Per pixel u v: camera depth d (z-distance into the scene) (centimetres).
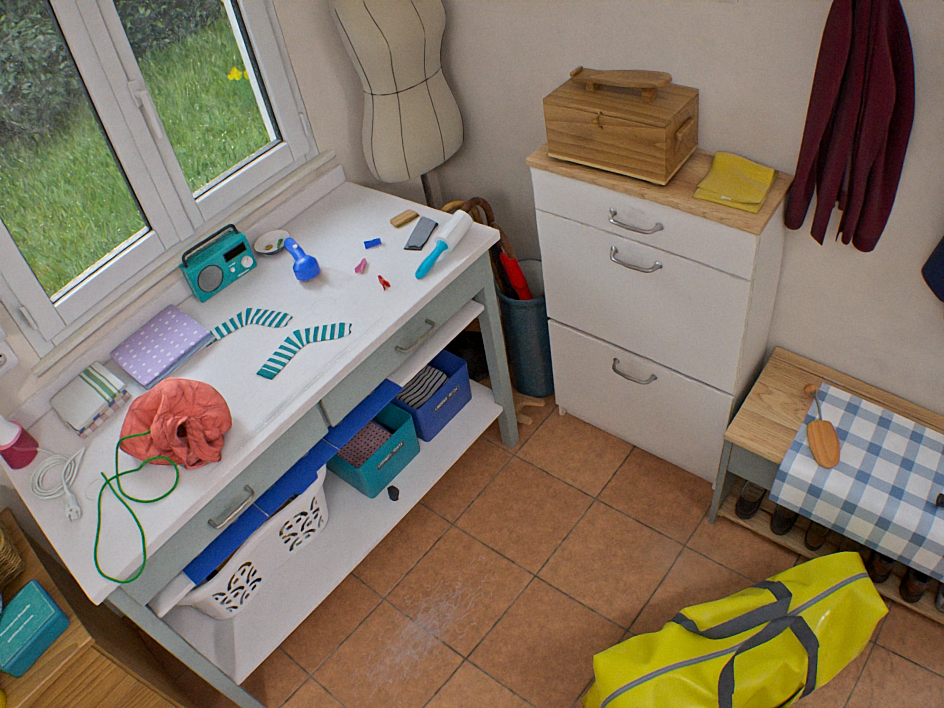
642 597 191.7
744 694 140.0
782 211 153.3
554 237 187.7
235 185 184.1
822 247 160.2
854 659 162.0
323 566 194.1
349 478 208.2
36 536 172.6
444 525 222.6
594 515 214.8
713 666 145.8
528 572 205.1
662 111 147.4
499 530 217.6
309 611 185.1
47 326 155.4
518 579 204.1
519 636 190.8
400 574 212.4
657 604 189.1
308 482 160.3
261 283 183.1
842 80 126.5
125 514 134.6
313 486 182.6
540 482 227.7
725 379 176.3
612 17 159.9
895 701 149.8
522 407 251.9
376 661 192.5
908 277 146.5
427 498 231.3
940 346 150.0
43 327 154.6
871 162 130.0
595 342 204.5
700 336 173.2
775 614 142.2
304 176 200.3
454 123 204.0
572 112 157.7
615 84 152.0
